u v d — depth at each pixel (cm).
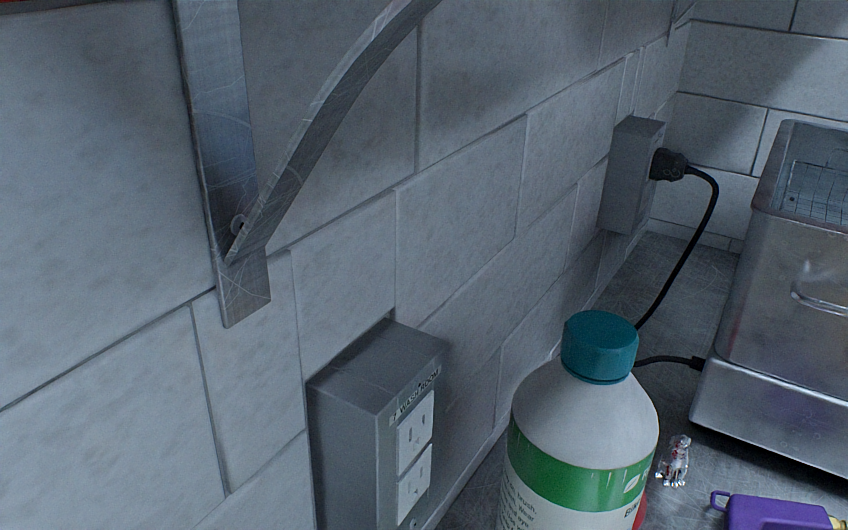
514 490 39.1
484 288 47.4
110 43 17.2
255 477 29.2
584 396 35.0
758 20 83.5
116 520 22.4
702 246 99.0
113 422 21.1
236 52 20.6
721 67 88.5
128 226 19.4
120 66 17.6
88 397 19.9
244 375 26.2
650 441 35.6
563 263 65.2
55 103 16.3
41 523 19.6
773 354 55.5
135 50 17.9
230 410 26.1
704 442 62.3
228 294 23.5
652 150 68.3
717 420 61.0
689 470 59.1
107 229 18.8
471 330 47.6
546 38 43.8
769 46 84.1
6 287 16.6
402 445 32.3
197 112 19.9
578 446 34.6
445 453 50.5
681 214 100.5
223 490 27.3
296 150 18.6
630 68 65.8
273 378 28.0
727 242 98.5
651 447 35.7
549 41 44.4
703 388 60.4
